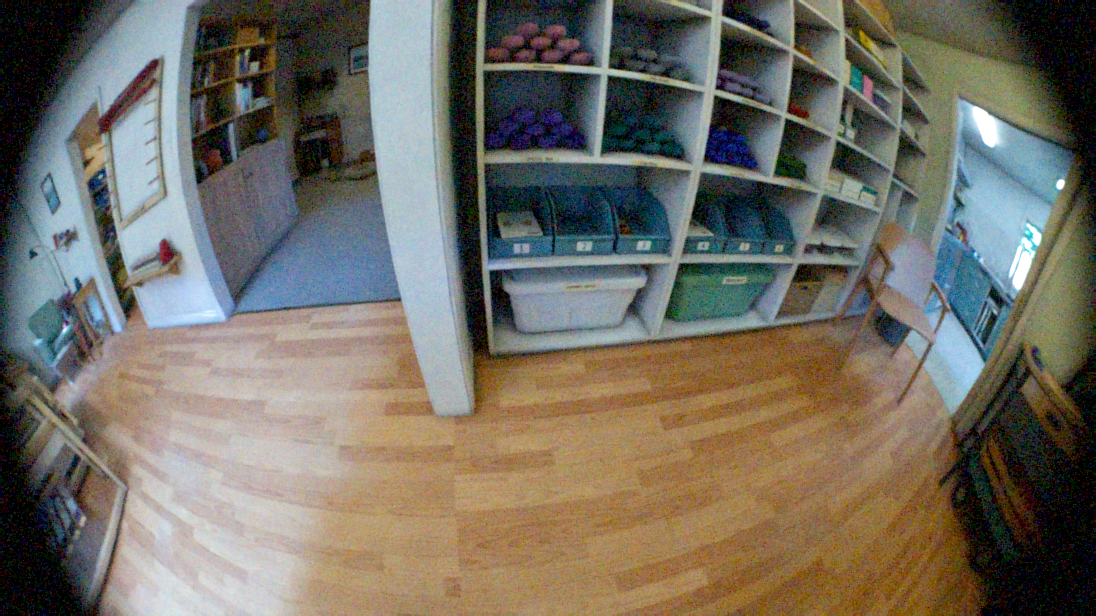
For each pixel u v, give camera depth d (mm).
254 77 1482
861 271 1610
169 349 1174
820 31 739
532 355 1438
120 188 566
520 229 1202
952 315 1973
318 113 3587
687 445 1113
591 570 780
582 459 1073
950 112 564
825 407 1210
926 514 563
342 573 669
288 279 1803
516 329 1446
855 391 1268
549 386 1314
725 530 849
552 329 1427
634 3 740
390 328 1517
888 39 567
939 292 923
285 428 1026
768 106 880
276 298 1647
